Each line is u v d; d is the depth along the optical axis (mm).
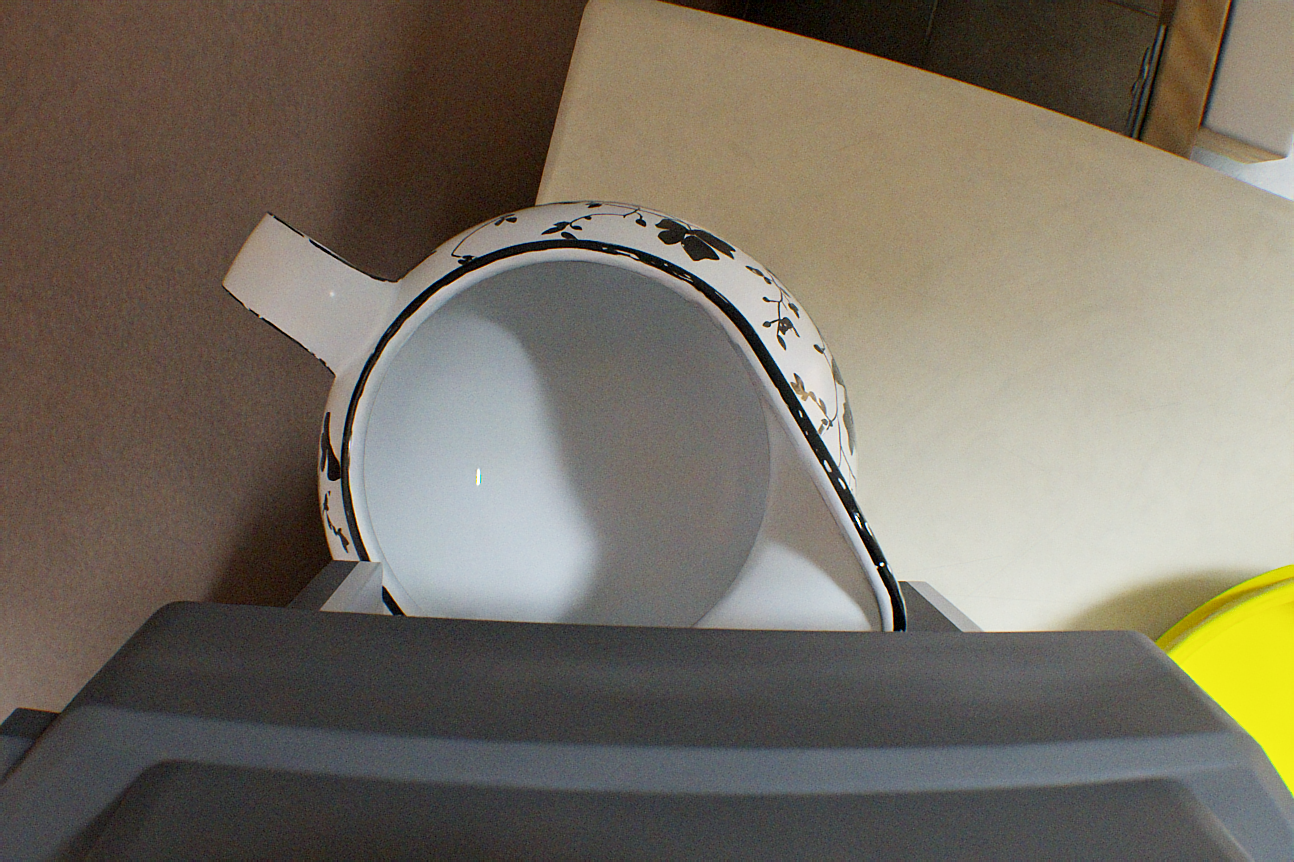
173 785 73
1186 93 329
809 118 294
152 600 618
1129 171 265
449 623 98
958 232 286
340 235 674
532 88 830
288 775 76
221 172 552
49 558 524
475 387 221
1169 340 270
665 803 76
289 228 170
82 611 561
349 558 172
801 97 294
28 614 520
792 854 70
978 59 1123
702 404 220
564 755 78
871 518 311
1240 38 324
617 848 70
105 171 475
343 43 603
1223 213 258
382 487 209
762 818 74
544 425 224
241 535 685
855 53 289
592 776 77
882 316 298
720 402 219
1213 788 79
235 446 649
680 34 302
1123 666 93
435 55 694
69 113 441
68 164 452
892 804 76
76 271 481
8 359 458
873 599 143
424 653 92
